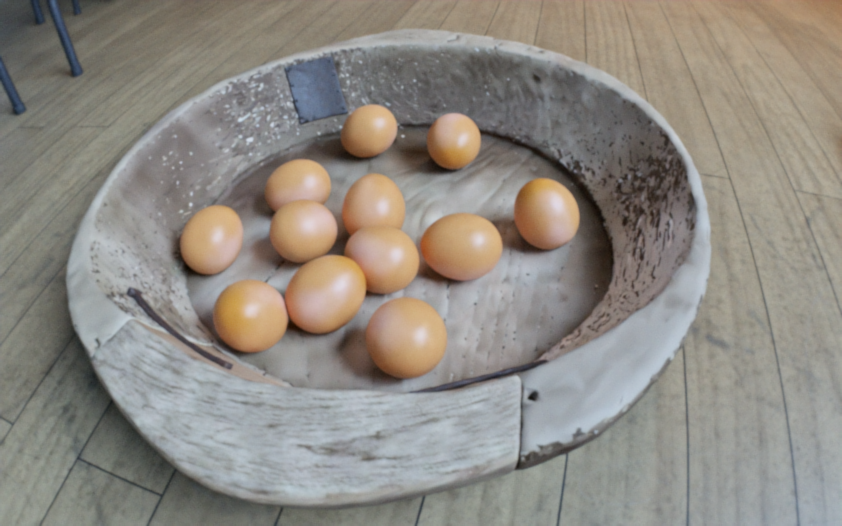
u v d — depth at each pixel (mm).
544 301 355
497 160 479
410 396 225
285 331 348
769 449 284
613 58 713
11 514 268
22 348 376
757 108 605
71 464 301
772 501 258
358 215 377
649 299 267
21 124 712
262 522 278
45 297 420
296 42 811
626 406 217
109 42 960
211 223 369
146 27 998
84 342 253
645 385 222
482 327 343
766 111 600
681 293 256
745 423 301
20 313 406
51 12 750
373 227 355
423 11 886
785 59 739
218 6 1039
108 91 753
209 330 351
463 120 448
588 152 444
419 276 380
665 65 697
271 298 318
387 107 526
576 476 290
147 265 358
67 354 371
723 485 272
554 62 465
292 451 207
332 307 319
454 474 199
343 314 325
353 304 327
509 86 494
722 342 350
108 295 284
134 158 392
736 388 321
